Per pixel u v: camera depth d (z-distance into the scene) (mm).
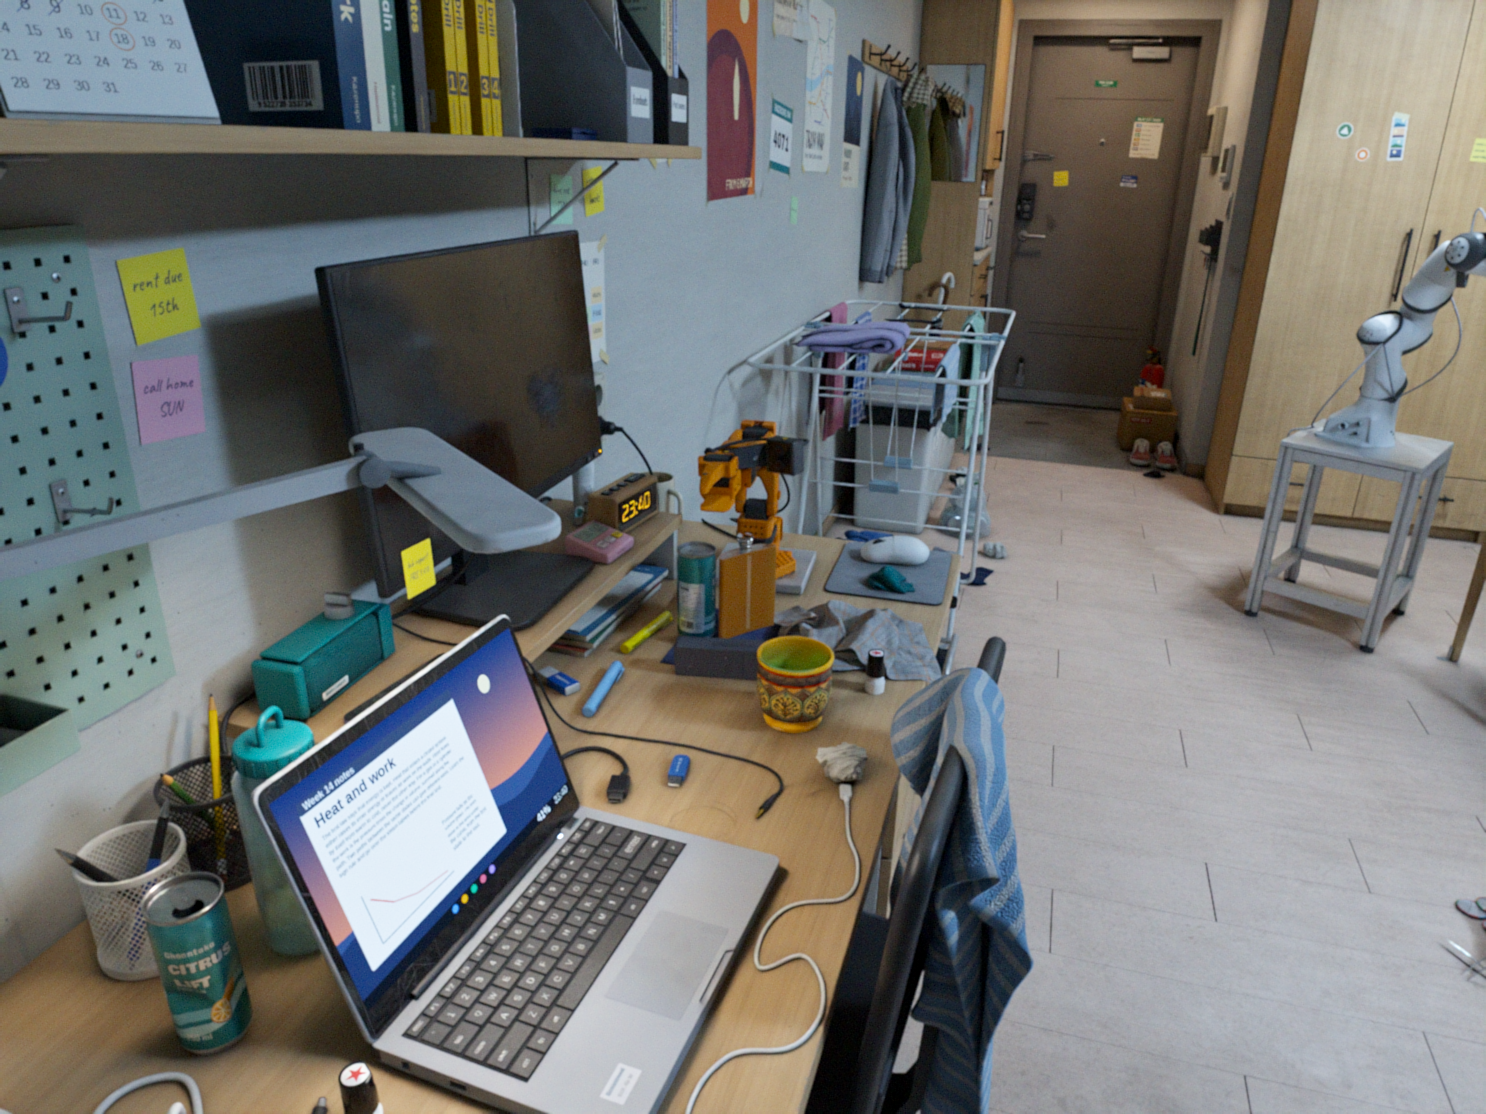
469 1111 680
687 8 1892
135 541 570
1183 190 5293
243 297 943
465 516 591
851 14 3195
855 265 3771
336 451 1101
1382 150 3504
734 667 1256
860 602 1493
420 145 851
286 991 775
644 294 1874
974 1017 837
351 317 892
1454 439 3755
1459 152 3435
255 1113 673
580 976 775
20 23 569
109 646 830
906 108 4113
